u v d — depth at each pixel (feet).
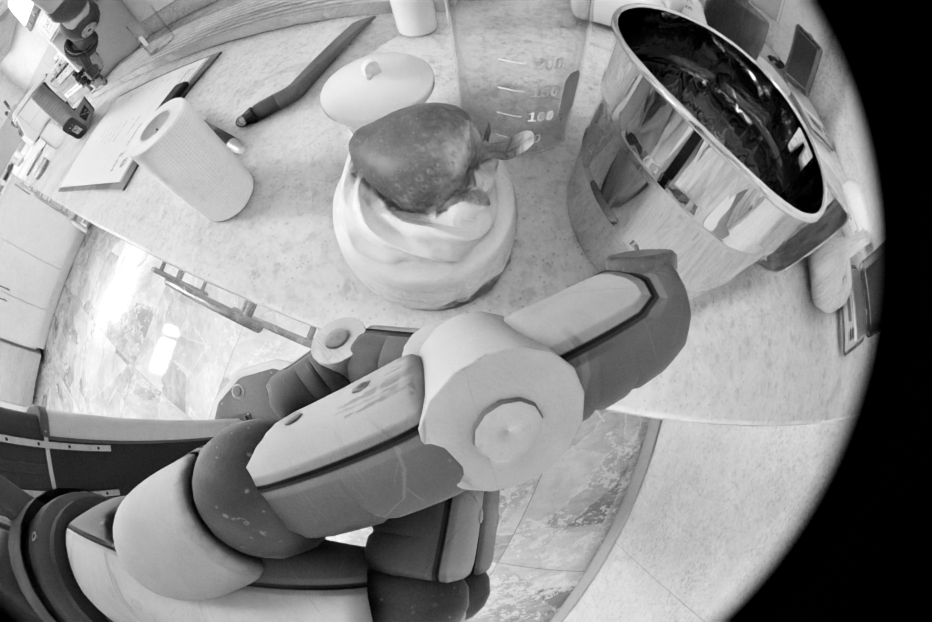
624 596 0.821
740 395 0.222
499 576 1.912
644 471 1.803
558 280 0.411
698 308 0.314
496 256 0.355
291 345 3.646
